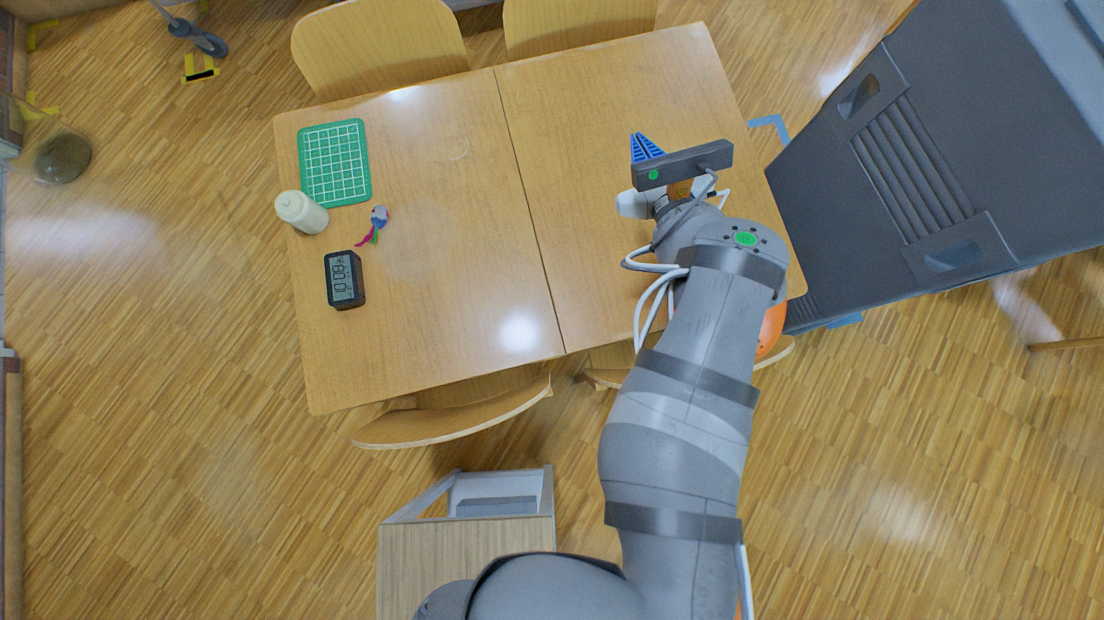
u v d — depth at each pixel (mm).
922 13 698
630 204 593
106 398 1686
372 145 1078
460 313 987
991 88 644
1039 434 1625
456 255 1016
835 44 1989
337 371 963
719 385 378
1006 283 1747
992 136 665
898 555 1544
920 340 1703
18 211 1855
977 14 628
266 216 1838
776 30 2007
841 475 1602
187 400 1681
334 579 1546
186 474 1624
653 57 1123
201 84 1977
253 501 1603
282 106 1948
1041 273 1755
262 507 1598
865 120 860
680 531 336
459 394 1225
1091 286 1742
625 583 345
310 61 1067
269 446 1643
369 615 1521
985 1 614
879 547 1550
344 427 1655
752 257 408
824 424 1641
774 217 1028
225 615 1524
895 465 1607
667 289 477
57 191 1873
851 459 1614
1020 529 1557
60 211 1853
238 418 1666
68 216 1848
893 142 824
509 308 989
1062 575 1524
